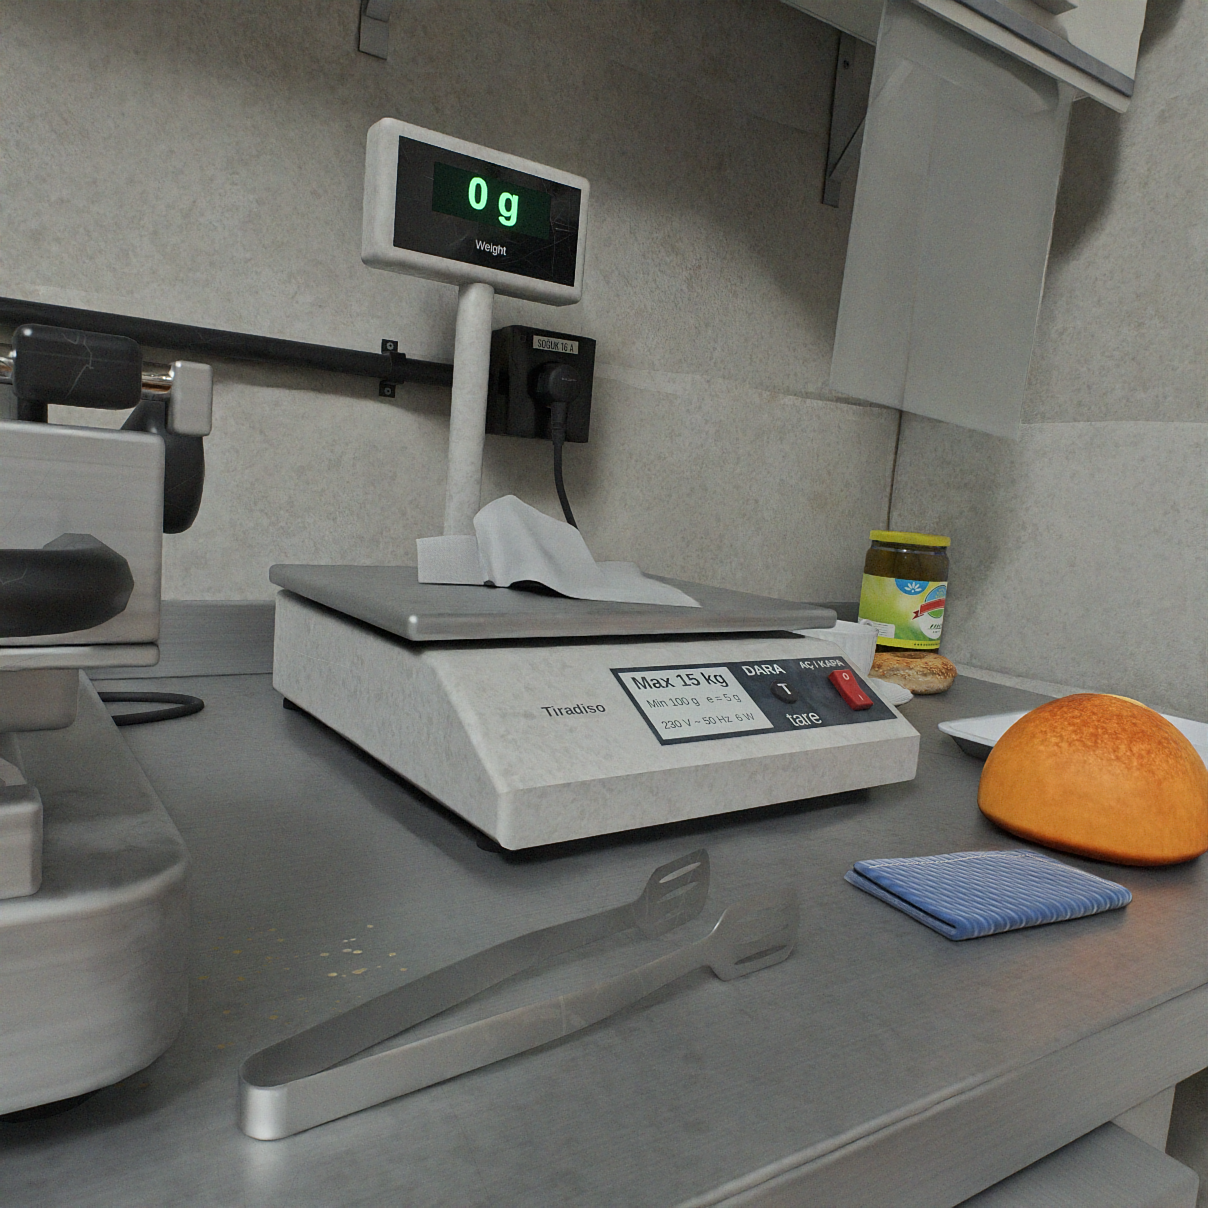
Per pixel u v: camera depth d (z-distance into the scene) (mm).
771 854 489
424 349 856
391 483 856
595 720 491
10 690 269
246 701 708
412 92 816
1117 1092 365
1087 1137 365
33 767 318
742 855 485
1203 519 915
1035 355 1057
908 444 1195
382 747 535
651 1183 250
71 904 231
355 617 589
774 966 372
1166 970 396
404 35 806
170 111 720
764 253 1049
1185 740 530
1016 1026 343
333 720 594
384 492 854
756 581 1114
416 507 872
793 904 372
